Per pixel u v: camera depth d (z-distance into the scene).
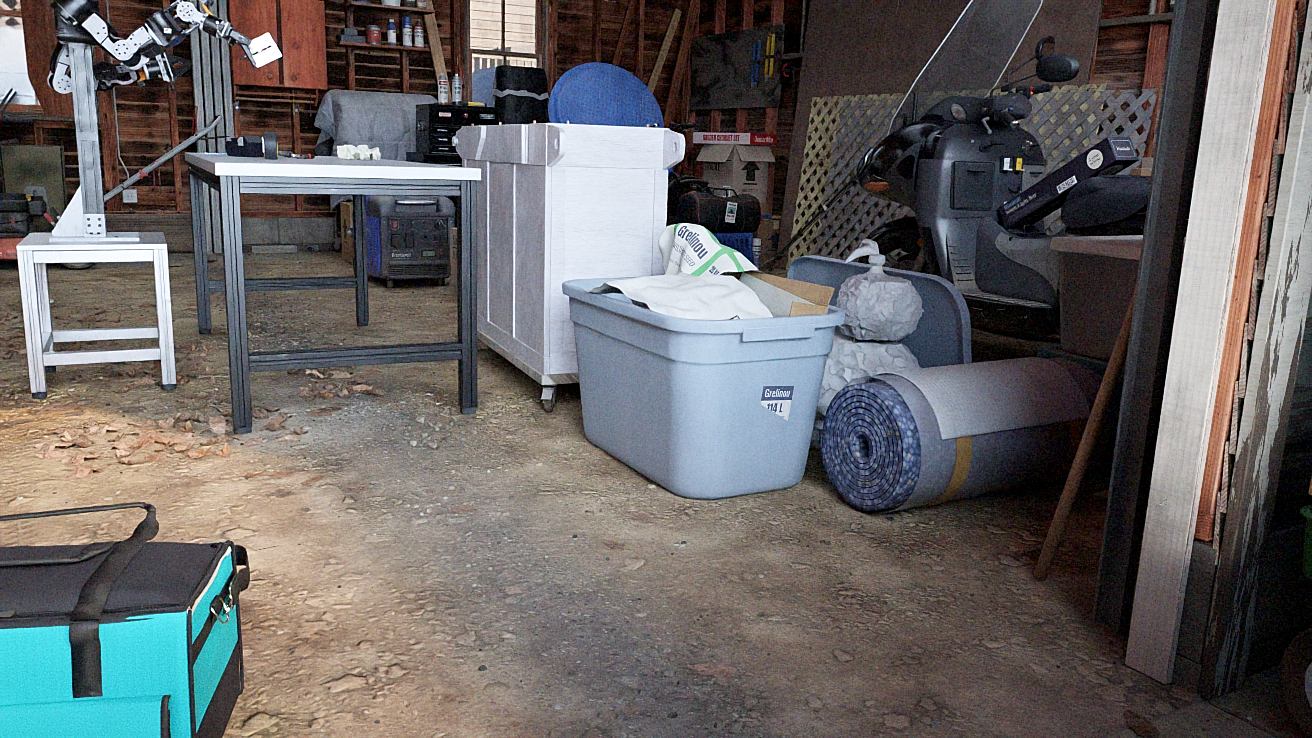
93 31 2.969
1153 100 4.886
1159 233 1.667
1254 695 1.607
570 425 3.033
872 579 1.994
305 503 2.310
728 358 2.293
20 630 1.182
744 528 2.241
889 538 2.214
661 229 3.191
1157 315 1.682
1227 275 1.485
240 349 2.796
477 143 3.649
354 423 2.984
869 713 1.515
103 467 2.512
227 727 1.420
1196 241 1.521
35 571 1.270
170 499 2.300
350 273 6.359
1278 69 1.418
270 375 3.552
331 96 7.081
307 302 5.173
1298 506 1.654
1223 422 1.525
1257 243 1.468
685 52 8.671
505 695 1.531
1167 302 1.646
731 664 1.646
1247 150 1.447
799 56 7.356
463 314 3.052
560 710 1.496
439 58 7.801
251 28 6.891
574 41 8.386
